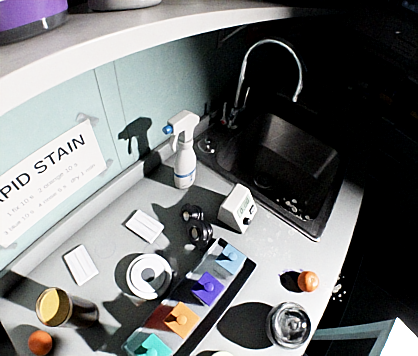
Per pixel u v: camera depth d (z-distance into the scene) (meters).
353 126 0.920
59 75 0.119
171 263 0.476
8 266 0.357
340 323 1.120
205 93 0.673
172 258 0.484
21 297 0.369
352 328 0.521
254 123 0.863
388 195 1.467
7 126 0.256
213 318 0.405
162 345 0.307
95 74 0.342
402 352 0.327
